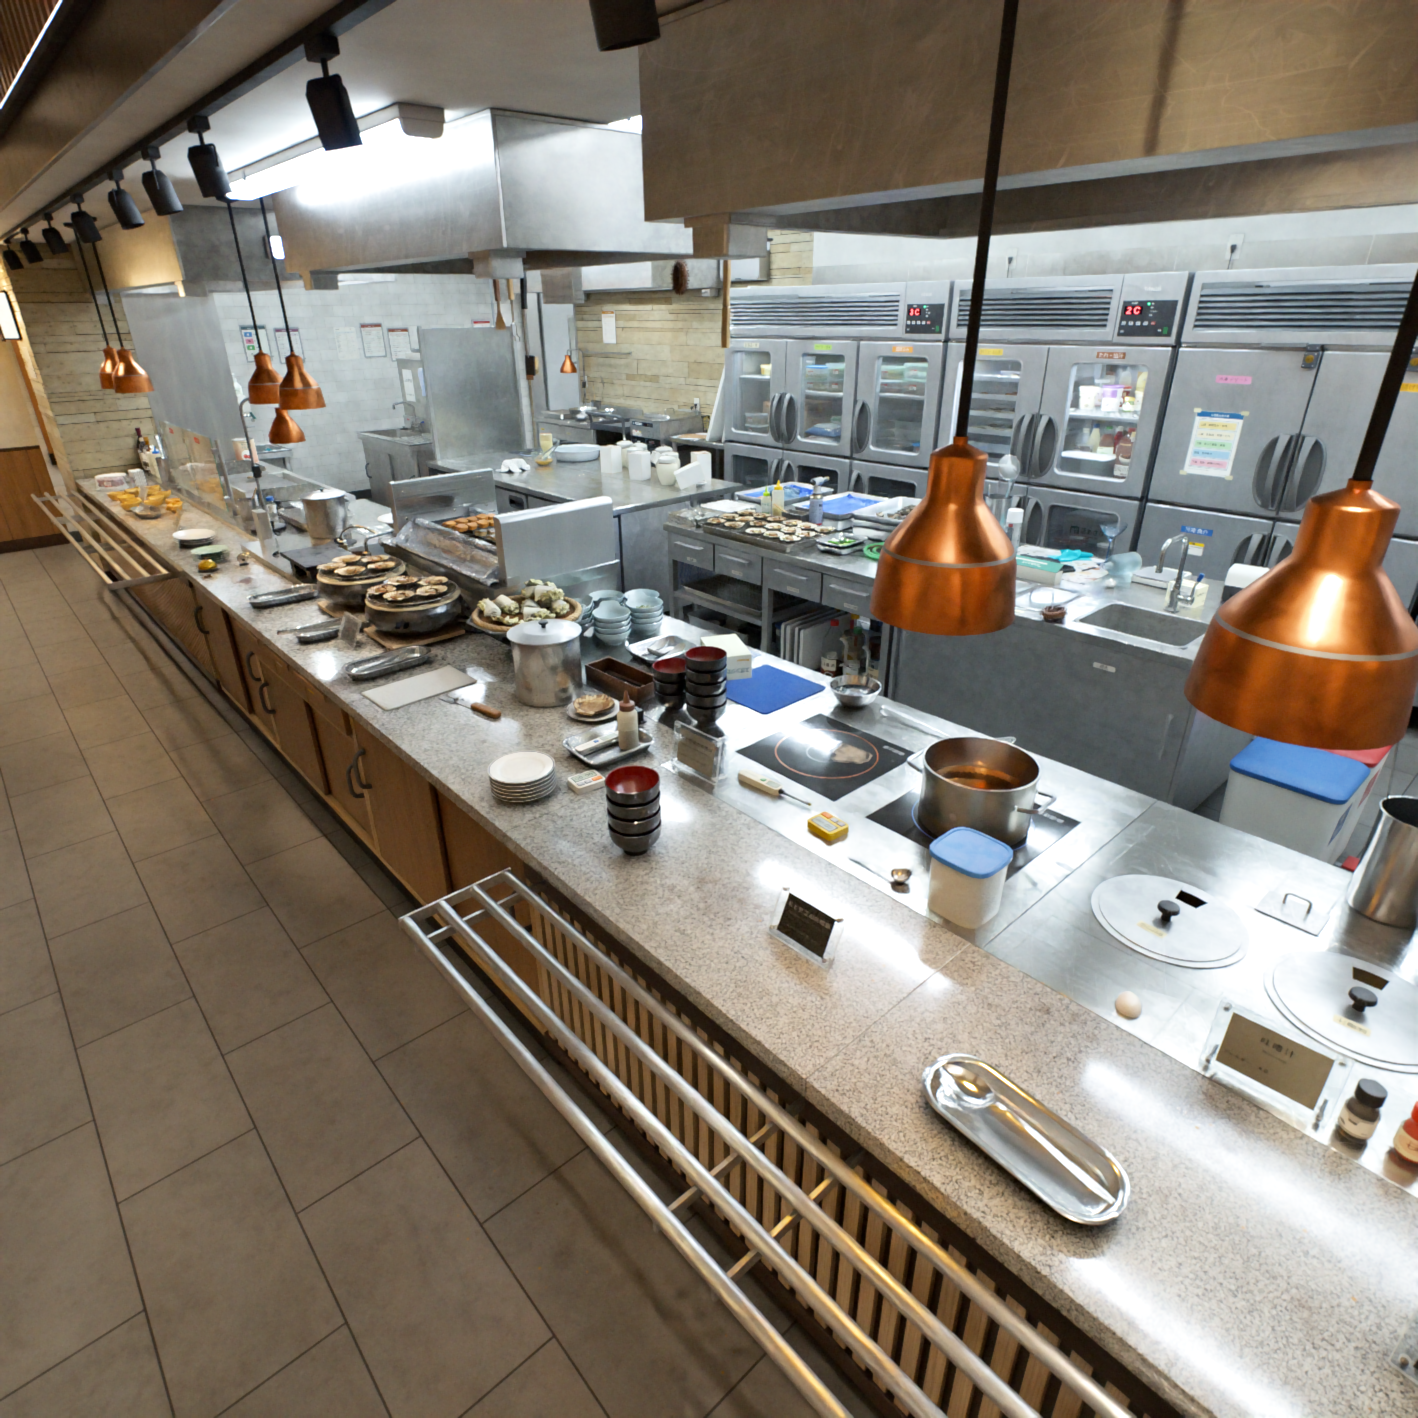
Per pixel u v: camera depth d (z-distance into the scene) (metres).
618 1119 1.970
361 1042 2.348
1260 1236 1.050
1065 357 4.515
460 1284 1.761
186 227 3.800
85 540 6.686
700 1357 1.632
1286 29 0.837
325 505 4.168
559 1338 1.665
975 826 1.777
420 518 3.510
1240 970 1.465
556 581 3.060
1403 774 3.574
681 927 1.589
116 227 4.496
